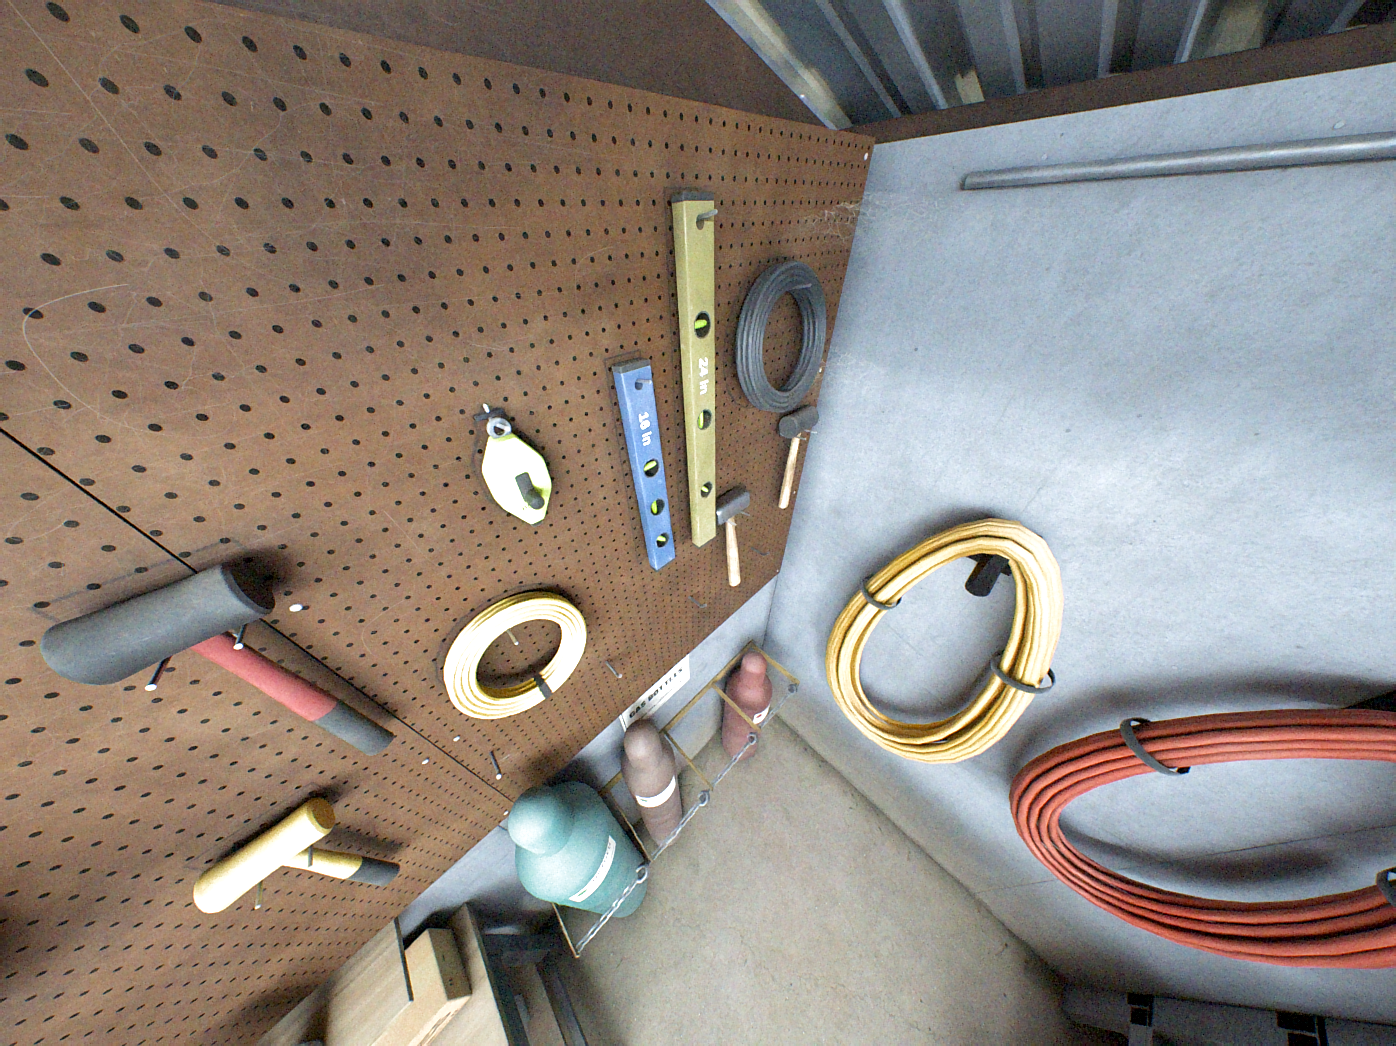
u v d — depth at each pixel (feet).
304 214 0.889
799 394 2.493
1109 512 2.267
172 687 1.126
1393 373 1.464
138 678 1.064
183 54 0.706
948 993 4.515
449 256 1.107
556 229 1.267
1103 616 2.534
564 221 1.272
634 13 1.240
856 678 4.278
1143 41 1.554
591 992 4.611
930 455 2.877
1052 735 3.198
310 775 1.571
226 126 0.769
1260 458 1.780
